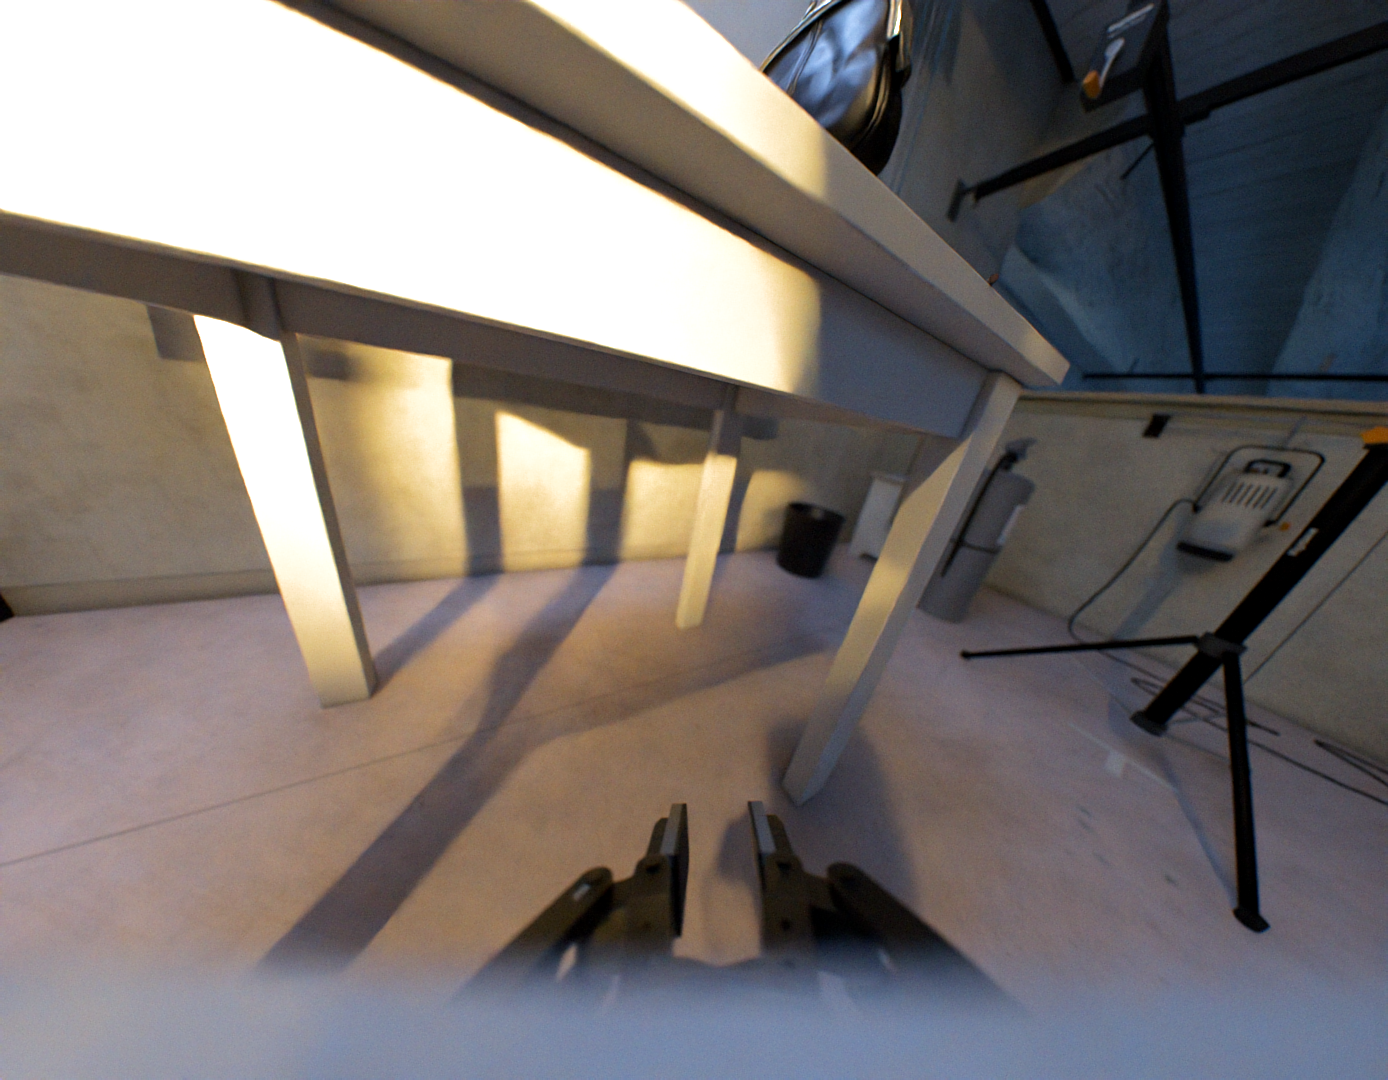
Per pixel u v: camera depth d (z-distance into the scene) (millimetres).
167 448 618
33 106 63
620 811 481
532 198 109
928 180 1221
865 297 194
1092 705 880
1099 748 737
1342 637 876
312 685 582
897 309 205
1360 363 2278
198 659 589
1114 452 1258
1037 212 1511
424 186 96
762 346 174
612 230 123
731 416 710
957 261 171
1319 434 900
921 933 72
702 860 441
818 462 1556
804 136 110
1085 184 1385
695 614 909
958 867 477
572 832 448
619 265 129
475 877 390
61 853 341
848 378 213
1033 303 3213
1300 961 418
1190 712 910
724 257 146
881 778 592
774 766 583
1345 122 1215
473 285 111
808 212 129
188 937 309
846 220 131
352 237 94
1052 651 821
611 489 1107
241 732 490
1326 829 617
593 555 1166
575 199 114
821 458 1555
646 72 85
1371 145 1048
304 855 380
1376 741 832
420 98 89
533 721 591
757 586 1234
